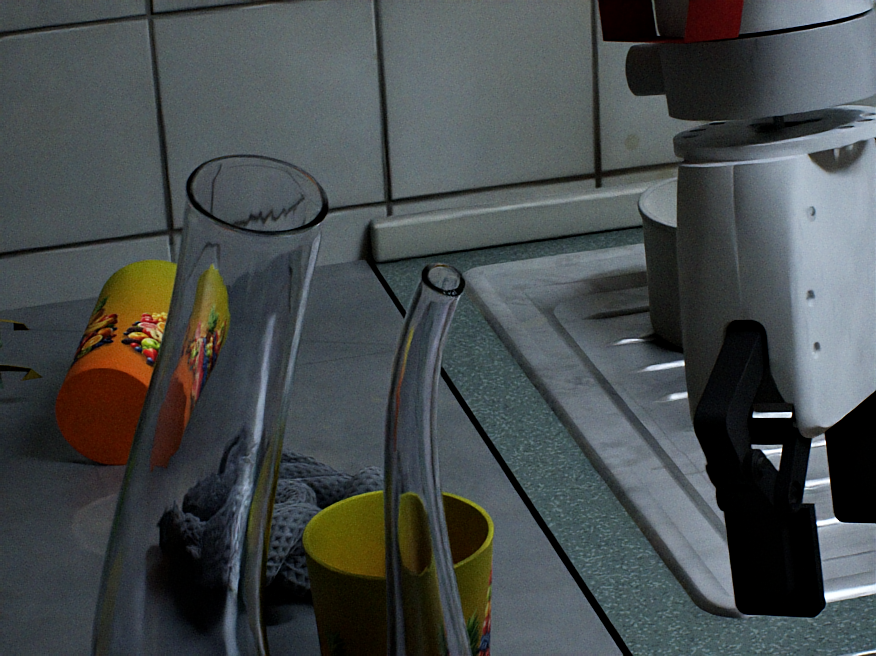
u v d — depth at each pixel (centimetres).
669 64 78.0
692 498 124.3
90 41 150.1
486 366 142.5
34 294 155.5
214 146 154.9
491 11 156.4
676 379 140.2
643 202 144.0
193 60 152.4
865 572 115.7
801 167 75.8
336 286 156.1
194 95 153.3
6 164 151.7
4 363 146.7
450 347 145.5
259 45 153.1
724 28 74.9
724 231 76.3
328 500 123.4
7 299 155.2
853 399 79.5
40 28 149.1
